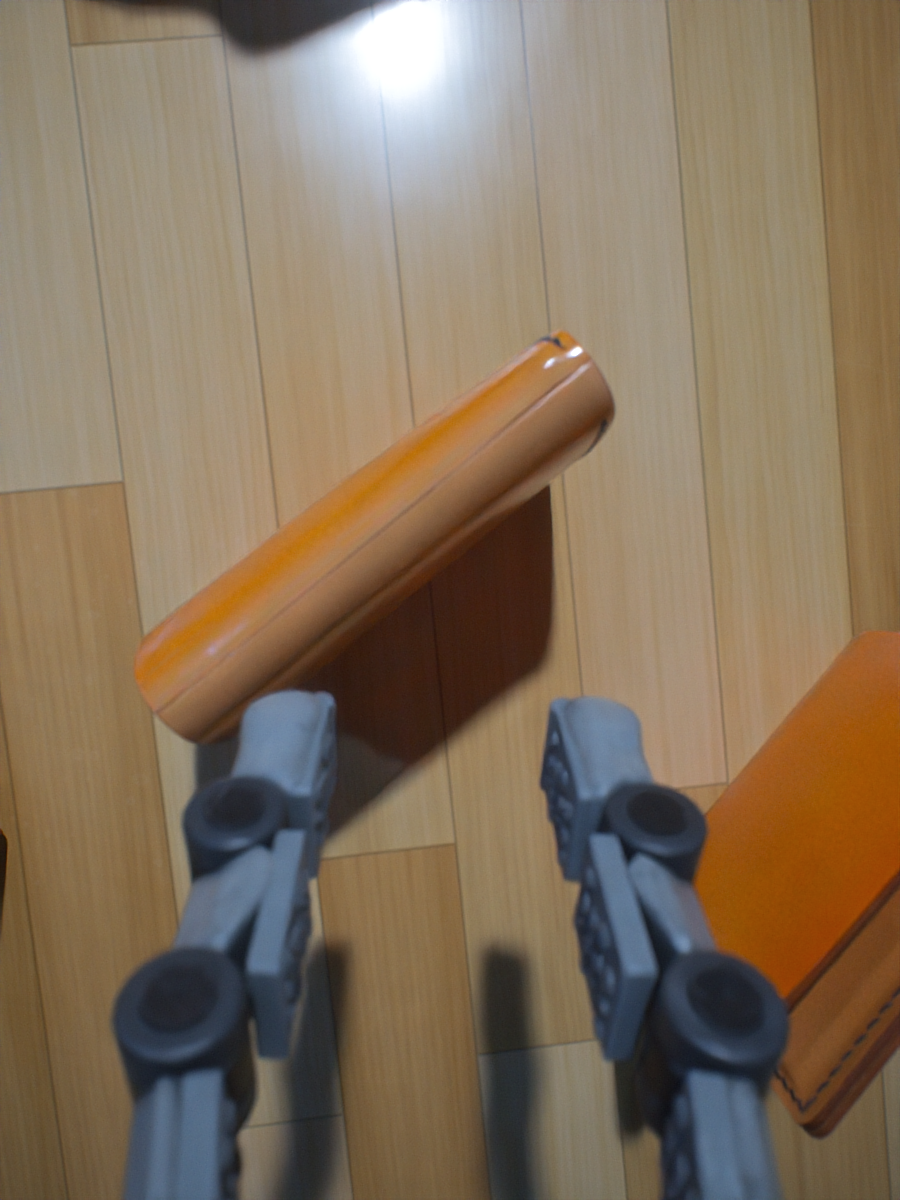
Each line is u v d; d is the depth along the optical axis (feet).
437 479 0.489
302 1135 0.795
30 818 0.762
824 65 0.762
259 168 0.740
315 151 0.741
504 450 0.492
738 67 0.758
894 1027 0.530
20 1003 0.772
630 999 0.301
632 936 0.305
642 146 0.757
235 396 0.750
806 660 0.795
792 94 0.762
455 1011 0.796
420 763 0.780
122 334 0.742
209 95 0.734
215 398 0.749
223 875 0.325
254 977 0.290
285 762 0.372
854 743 0.622
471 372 0.761
